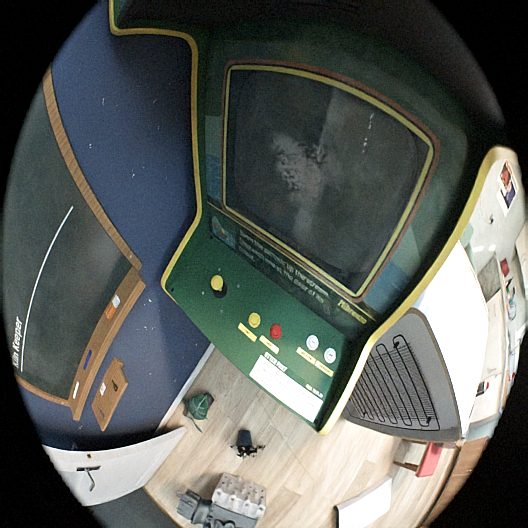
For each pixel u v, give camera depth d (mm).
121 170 282
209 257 546
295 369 401
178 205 507
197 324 451
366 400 720
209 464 853
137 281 378
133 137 272
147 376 637
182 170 460
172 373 855
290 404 361
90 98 119
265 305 478
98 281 301
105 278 323
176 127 368
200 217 510
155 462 641
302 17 132
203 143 390
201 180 447
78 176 167
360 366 333
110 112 185
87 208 220
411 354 361
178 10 101
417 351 352
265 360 413
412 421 375
